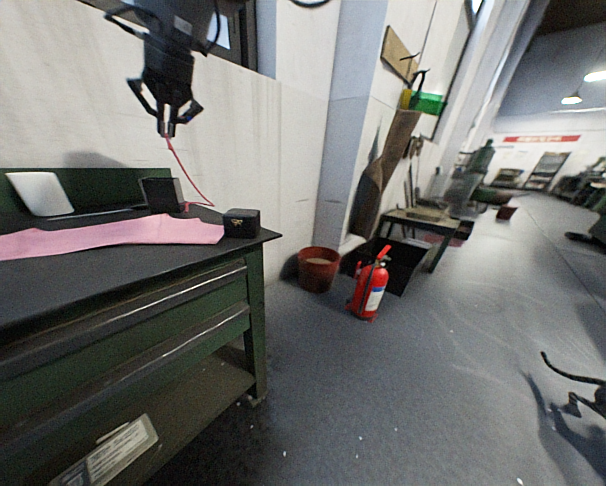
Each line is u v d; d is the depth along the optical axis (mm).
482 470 621
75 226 433
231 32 839
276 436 676
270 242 1290
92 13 487
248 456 628
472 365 947
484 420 743
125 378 306
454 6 1335
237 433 679
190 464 607
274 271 1446
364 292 1064
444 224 1664
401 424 721
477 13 2759
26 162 501
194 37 318
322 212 1489
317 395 799
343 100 1121
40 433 251
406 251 1702
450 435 698
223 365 713
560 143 8121
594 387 874
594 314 1322
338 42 1037
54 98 495
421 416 747
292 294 1385
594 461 651
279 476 591
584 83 7328
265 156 1007
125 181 635
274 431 688
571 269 1922
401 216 1831
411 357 973
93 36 501
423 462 632
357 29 968
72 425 303
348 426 710
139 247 351
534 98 8137
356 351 991
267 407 753
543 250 2333
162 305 303
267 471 600
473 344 1059
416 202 3201
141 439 498
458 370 921
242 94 812
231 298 447
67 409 265
